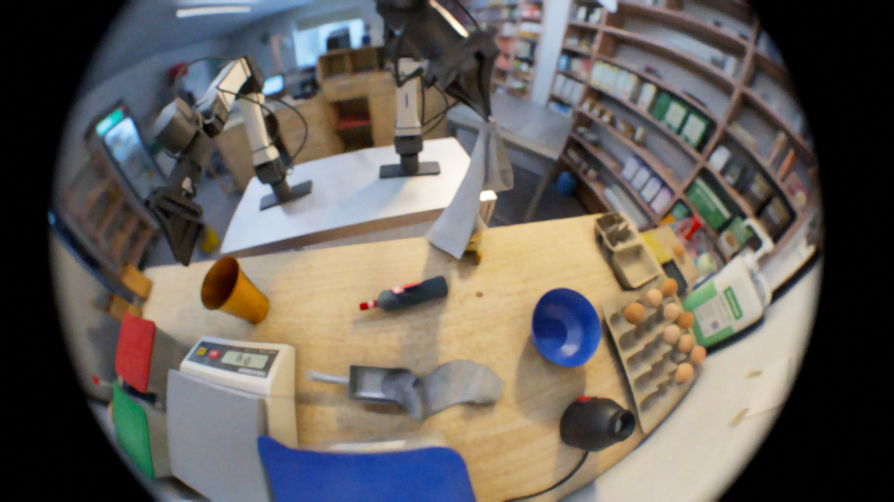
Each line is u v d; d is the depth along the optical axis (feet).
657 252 1.663
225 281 0.927
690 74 1.620
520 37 6.165
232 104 9.078
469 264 1.404
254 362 0.723
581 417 0.633
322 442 0.667
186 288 1.058
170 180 0.502
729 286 0.668
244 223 1.689
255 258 1.338
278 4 6.343
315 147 5.584
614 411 0.535
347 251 1.433
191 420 0.314
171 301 0.940
